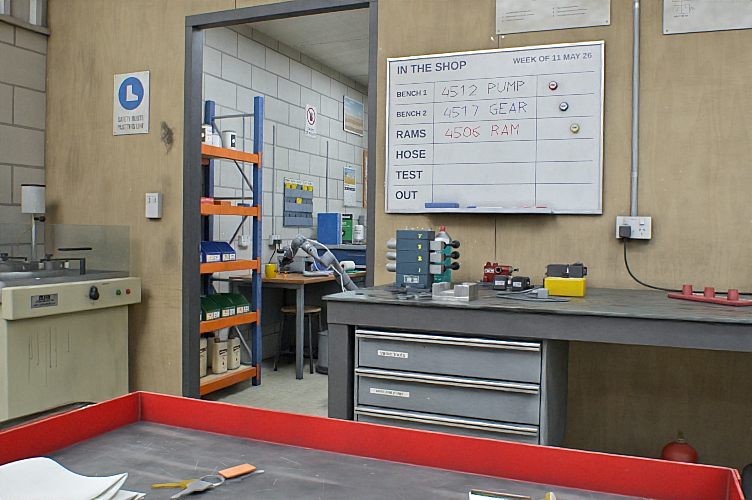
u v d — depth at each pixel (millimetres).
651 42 2286
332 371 1953
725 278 2213
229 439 869
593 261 2378
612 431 2363
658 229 2292
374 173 2698
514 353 1771
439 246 2127
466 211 2458
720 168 2212
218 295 4369
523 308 1718
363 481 731
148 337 3162
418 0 2610
